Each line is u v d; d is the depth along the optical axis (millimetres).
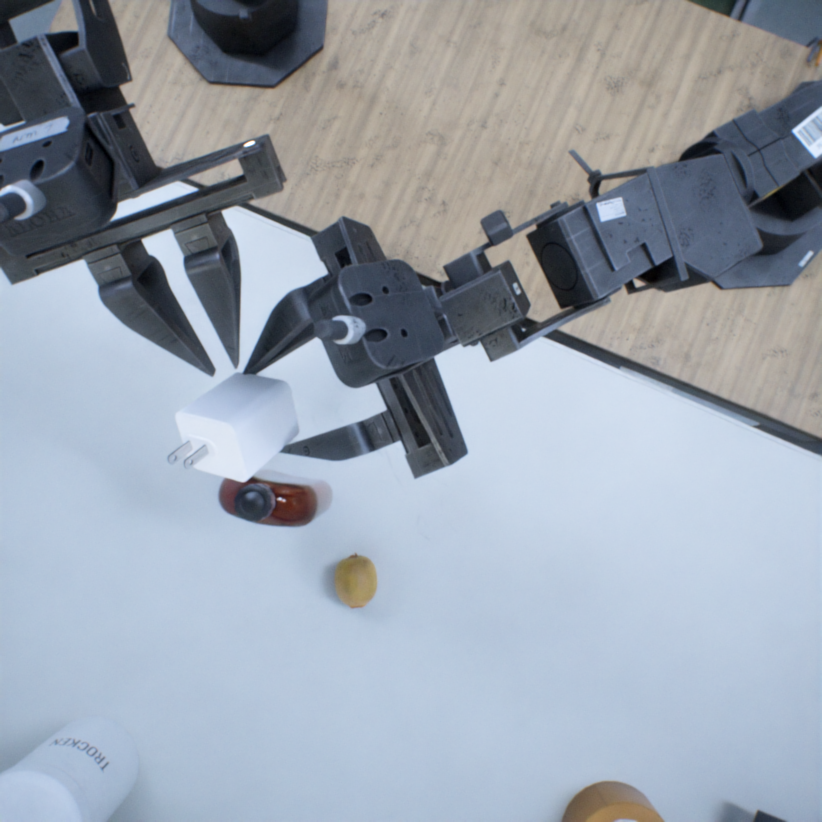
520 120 839
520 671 736
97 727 709
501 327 320
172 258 776
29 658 742
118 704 738
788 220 742
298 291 367
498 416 758
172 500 754
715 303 818
